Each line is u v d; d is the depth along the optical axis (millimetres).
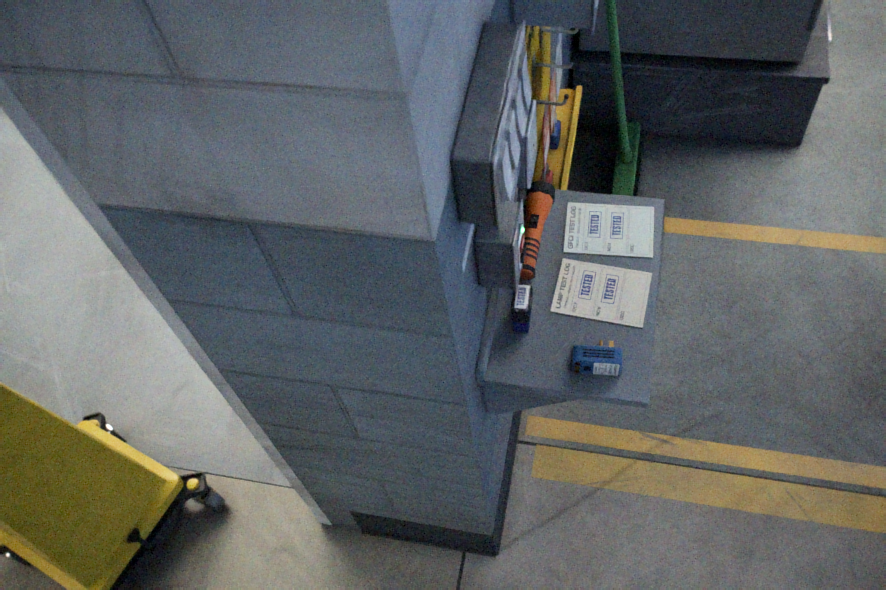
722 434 1943
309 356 1149
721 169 2342
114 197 899
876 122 2367
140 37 680
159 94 736
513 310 1223
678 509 1865
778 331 2064
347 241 878
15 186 2614
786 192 2276
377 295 964
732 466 1901
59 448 1572
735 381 2008
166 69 706
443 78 797
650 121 2388
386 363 1117
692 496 1876
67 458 1598
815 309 2083
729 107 2284
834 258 2153
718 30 2115
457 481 1476
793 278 2136
